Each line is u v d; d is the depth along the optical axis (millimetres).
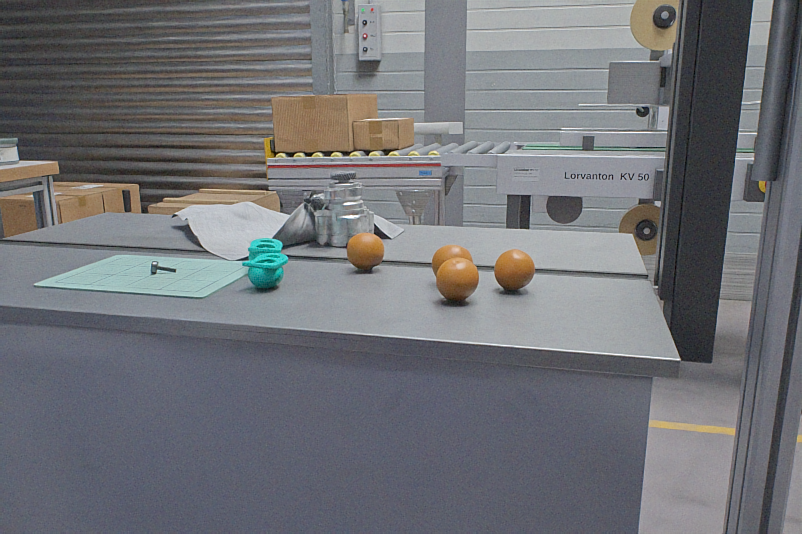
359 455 756
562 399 684
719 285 851
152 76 3955
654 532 1681
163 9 3836
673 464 1988
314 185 2611
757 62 3277
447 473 735
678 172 831
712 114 807
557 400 685
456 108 3670
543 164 2317
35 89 4158
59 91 4125
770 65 652
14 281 902
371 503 767
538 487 713
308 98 2597
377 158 2529
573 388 678
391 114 3766
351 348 705
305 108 2609
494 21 3521
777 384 688
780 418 707
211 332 741
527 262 825
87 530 881
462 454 725
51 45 4060
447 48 3607
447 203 3805
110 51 3978
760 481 715
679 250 852
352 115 2625
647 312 761
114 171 4161
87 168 4201
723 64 791
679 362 627
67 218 3230
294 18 3669
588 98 3500
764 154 668
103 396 823
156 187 4118
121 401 818
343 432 754
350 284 879
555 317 746
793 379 683
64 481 871
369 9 3597
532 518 723
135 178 4137
